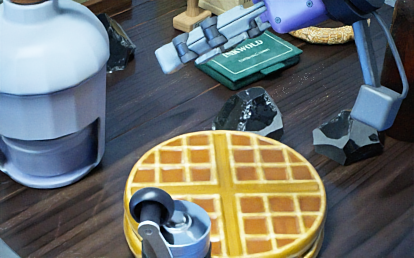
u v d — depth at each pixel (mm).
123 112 779
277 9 450
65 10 610
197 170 657
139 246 612
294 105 802
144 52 868
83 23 604
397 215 684
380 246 654
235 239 601
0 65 577
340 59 878
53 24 592
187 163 660
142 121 768
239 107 737
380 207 691
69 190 687
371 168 732
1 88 586
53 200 676
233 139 691
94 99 634
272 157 675
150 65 847
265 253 586
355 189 707
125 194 630
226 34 477
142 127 761
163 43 885
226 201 634
